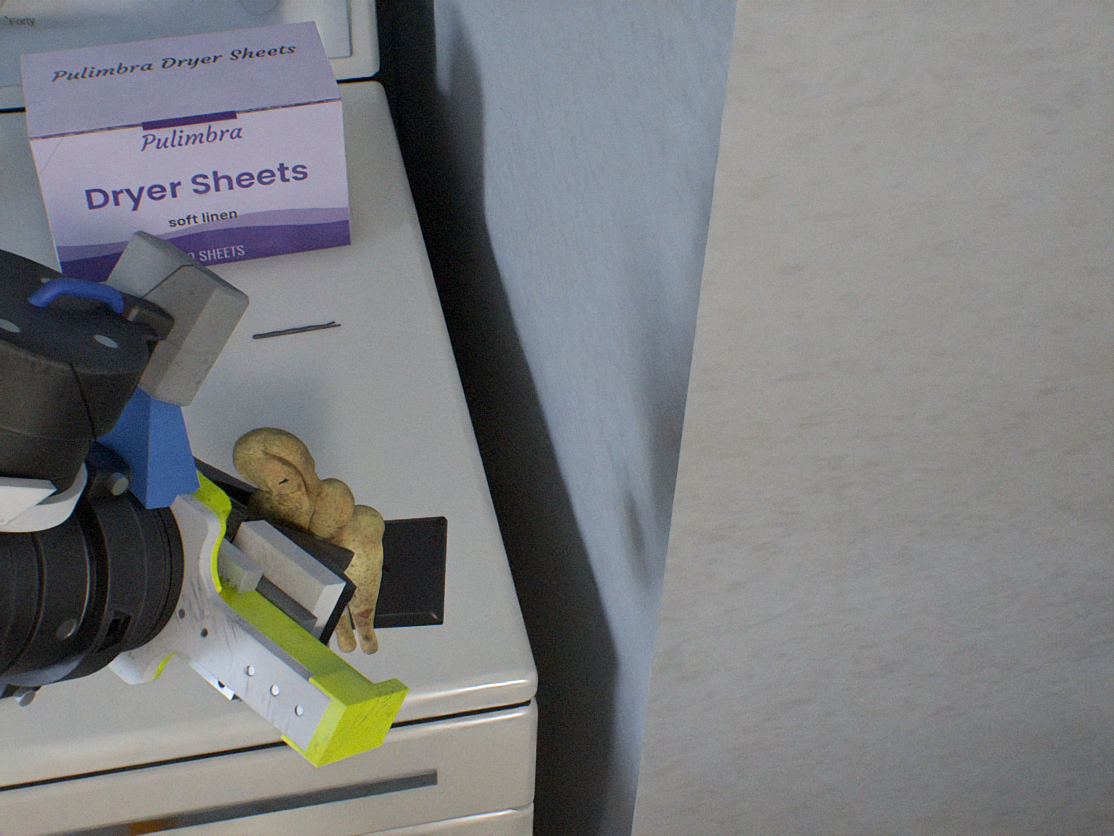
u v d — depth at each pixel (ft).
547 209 2.608
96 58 2.971
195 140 2.881
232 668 1.510
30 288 1.300
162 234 3.000
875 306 1.865
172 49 3.003
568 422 2.665
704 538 2.095
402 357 2.912
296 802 2.489
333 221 3.094
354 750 1.512
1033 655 2.476
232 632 1.509
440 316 3.007
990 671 2.481
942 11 1.595
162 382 1.401
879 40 1.603
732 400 1.923
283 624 1.552
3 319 1.219
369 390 2.845
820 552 2.172
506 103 2.860
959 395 2.008
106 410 1.263
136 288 1.427
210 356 1.429
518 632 2.465
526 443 3.127
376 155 3.371
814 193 1.724
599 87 2.139
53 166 2.834
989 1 1.599
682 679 2.311
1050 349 1.986
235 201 2.997
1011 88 1.683
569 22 2.269
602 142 2.163
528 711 2.480
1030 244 1.850
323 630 1.636
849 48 1.601
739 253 1.760
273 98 2.894
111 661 1.484
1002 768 2.705
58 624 1.399
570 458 2.689
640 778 2.473
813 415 1.974
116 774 2.369
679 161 1.803
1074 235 1.856
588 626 2.723
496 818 2.667
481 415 3.723
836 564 2.199
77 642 1.439
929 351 1.939
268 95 2.901
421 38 3.925
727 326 1.834
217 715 2.331
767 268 1.785
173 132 2.857
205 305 1.395
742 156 1.667
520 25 2.635
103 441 1.507
